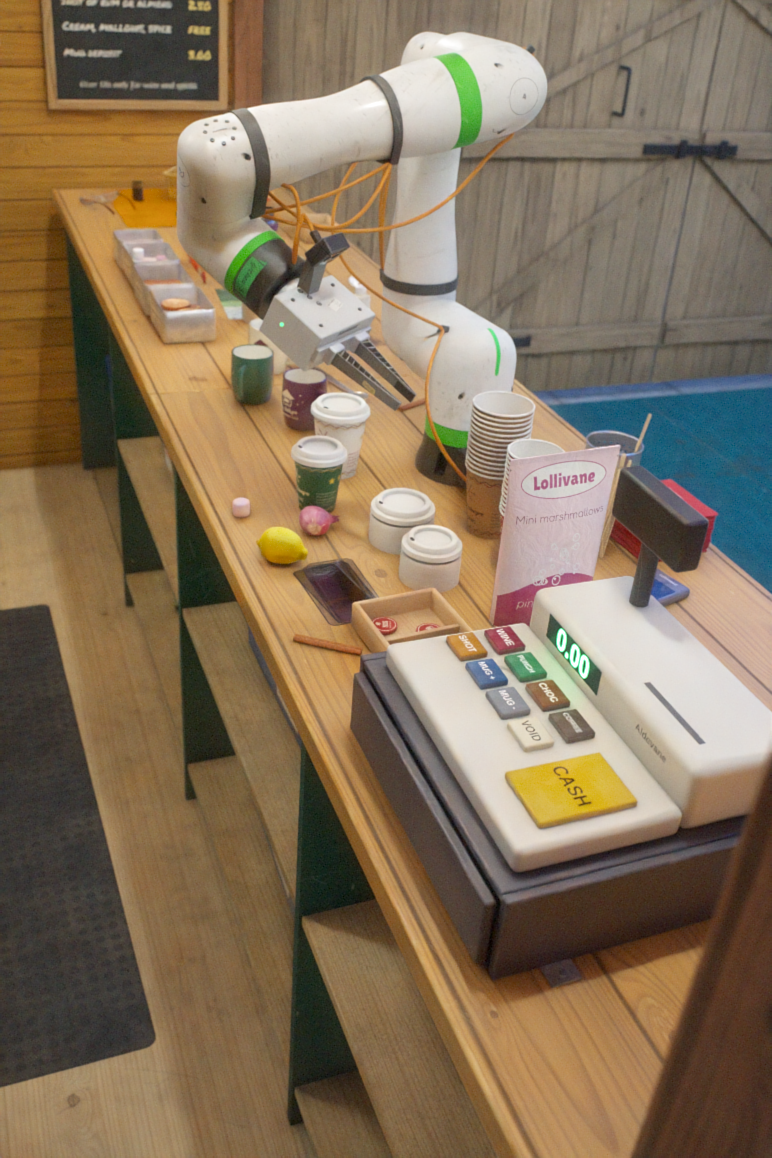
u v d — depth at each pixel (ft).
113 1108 6.009
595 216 13.971
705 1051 1.506
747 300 15.586
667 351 15.553
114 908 7.191
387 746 3.671
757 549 12.040
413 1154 4.160
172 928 7.100
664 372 15.728
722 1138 1.492
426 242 5.790
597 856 3.180
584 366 15.185
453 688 3.657
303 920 5.102
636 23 12.892
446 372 5.628
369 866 3.590
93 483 12.261
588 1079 2.922
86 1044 6.322
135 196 10.642
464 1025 3.042
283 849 5.468
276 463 5.968
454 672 3.734
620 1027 3.069
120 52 10.542
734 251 15.075
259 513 5.475
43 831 7.727
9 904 7.151
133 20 10.436
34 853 7.545
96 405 12.183
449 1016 3.069
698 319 15.459
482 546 5.349
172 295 7.750
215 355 7.285
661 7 12.900
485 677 3.680
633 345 15.209
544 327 14.635
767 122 14.217
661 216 14.381
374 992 4.782
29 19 10.172
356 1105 5.753
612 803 3.197
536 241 13.931
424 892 3.448
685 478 13.460
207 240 4.816
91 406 12.168
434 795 3.414
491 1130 2.859
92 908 7.176
